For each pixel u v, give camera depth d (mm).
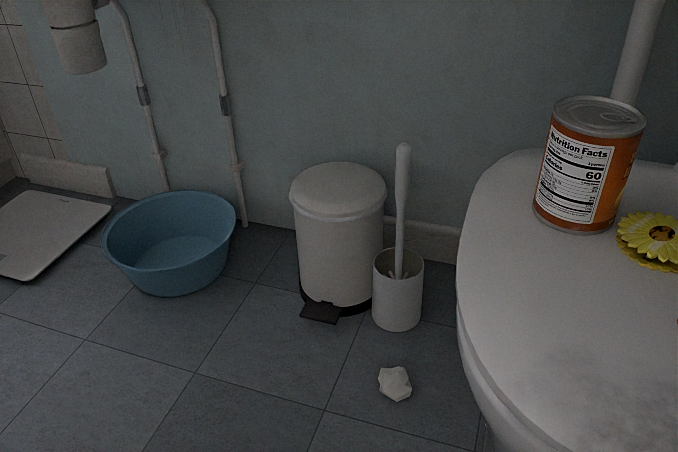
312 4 966
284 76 1070
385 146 1087
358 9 944
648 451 351
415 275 1040
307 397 916
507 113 964
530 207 580
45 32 1205
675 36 803
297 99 1091
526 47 888
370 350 995
